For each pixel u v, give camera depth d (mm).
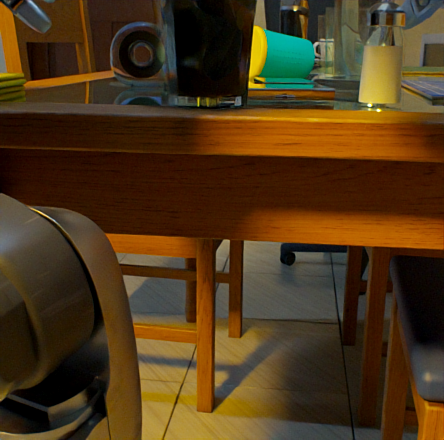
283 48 975
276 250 2598
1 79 575
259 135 480
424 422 695
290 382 1584
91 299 360
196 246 1361
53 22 1501
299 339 1815
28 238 339
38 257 335
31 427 373
